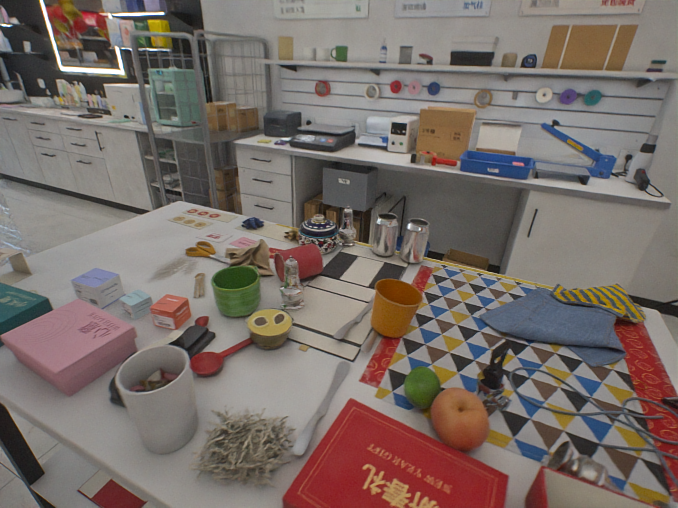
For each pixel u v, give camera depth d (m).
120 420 0.532
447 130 2.080
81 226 3.178
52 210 3.484
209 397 0.574
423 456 0.467
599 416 0.564
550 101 2.070
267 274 0.896
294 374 0.622
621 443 0.525
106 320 0.644
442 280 0.914
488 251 2.609
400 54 2.227
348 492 0.424
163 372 0.508
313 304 0.801
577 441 0.525
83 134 3.240
